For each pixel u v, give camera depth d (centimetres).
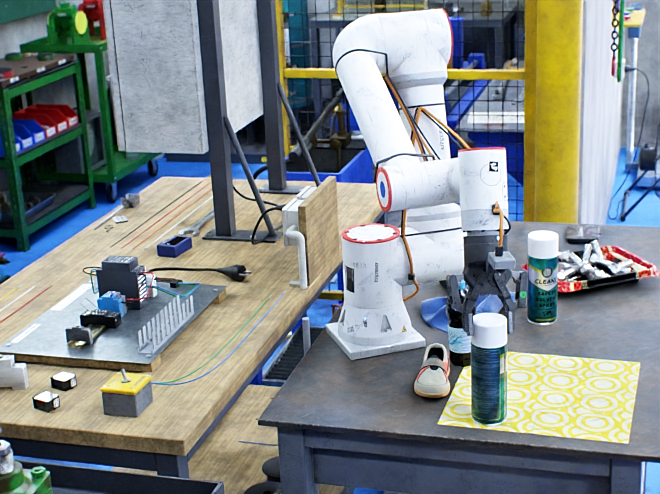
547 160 371.0
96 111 637.7
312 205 250.0
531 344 231.4
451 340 221.7
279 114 314.7
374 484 214.5
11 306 247.7
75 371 214.7
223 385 206.2
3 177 606.6
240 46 295.5
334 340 237.0
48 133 574.3
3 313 244.1
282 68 412.1
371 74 218.0
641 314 243.2
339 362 227.5
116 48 272.8
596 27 426.0
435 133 229.4
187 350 221.5
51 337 224.9
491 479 207.4
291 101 685.1
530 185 401.0
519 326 240.2
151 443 189.6
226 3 284.9
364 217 295.6
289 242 252.3
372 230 231.2
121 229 295.4
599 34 444.7
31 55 589.2
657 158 586.1
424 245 228.8
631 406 204.2
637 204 551.6
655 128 678.3
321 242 257.9
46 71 569.4
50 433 194.6
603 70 481.3
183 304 227.7
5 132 535.0
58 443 196.1
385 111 211.1
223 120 275.6
